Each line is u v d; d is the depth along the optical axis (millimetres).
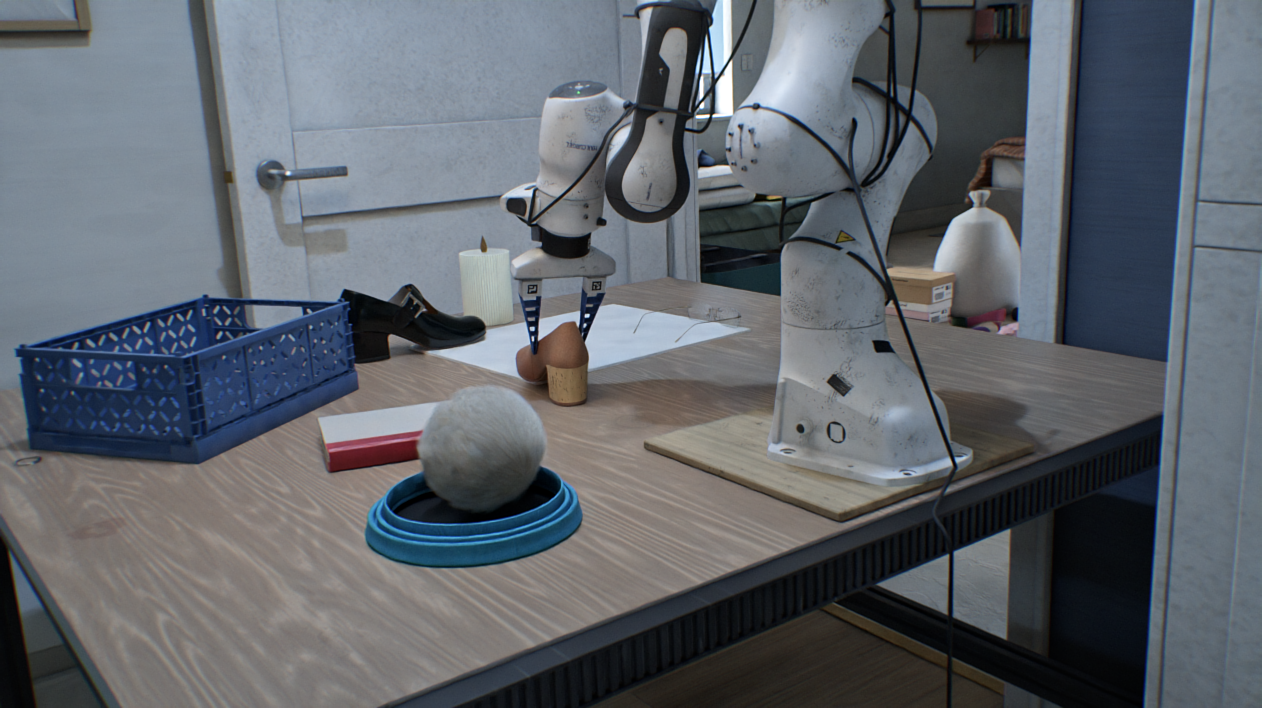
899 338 1788
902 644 2312
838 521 1073
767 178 1118
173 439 1337
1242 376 938
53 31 1901
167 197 2052
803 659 2276
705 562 996
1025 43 8504
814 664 2255
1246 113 900
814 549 1021
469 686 816
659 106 1290
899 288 5139
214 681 835
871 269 1180
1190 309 964
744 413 1391
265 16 1973
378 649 870
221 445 1361
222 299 1666
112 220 2005
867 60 7565
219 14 1926
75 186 1962
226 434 1368
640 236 2563
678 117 1297
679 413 1440
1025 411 1388
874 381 1171
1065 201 1776
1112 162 1720
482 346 1842
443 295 2286
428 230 2242
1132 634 1832
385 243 2189
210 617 937
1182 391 988
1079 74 1739
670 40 1268
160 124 2025
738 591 945
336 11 2060
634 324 1958
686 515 1104
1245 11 888
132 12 1970
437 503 1158
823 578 1009
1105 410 1379
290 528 1119
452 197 2251
